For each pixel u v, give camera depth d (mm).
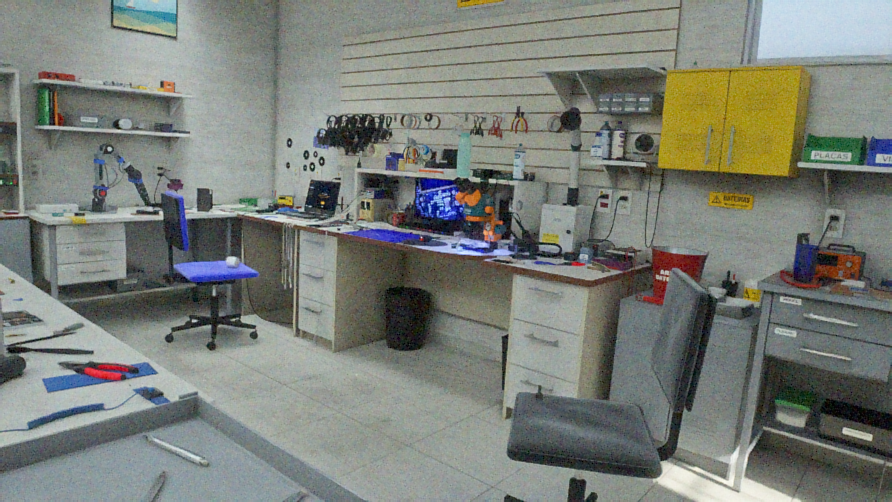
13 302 1461
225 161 4701
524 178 3282
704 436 2388
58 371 1045
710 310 1475
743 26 2607
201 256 4666
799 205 2527
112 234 3600
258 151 4914
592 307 2548
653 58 2870
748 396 2218
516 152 3148
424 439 2591
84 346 1184
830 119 2420
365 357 3605
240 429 806
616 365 2619
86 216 3535
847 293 1993
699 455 2454
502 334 3635
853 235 2402
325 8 4455
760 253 2648
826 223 2457
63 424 850
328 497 686
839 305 1996
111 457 755
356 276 3703
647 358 2523
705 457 2438
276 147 5013
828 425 2290
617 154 2957
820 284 2091
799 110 2338
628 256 2813
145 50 4097
